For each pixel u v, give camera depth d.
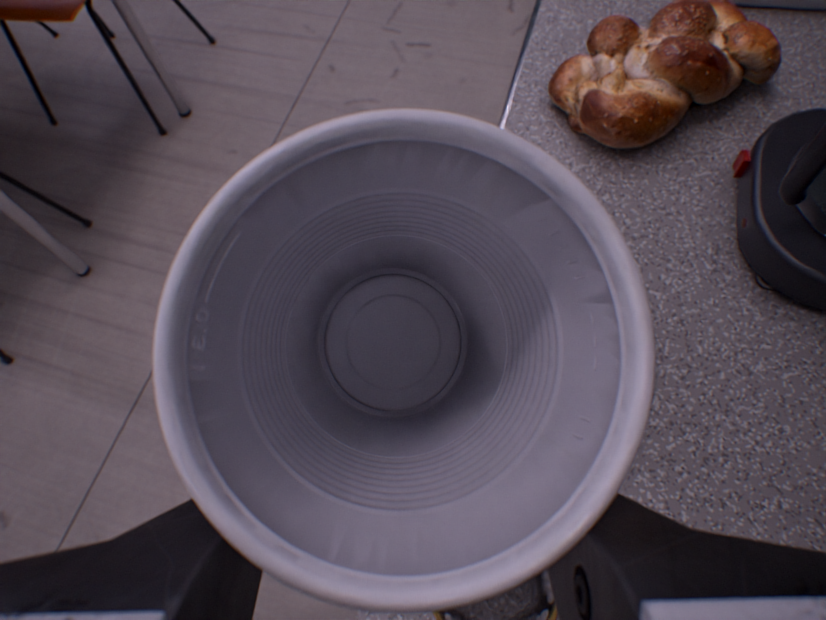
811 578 0.074
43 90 2.106
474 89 1.894
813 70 0.580
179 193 1.801
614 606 0.076
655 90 0.526
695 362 0.448
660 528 0.089
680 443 0.420
